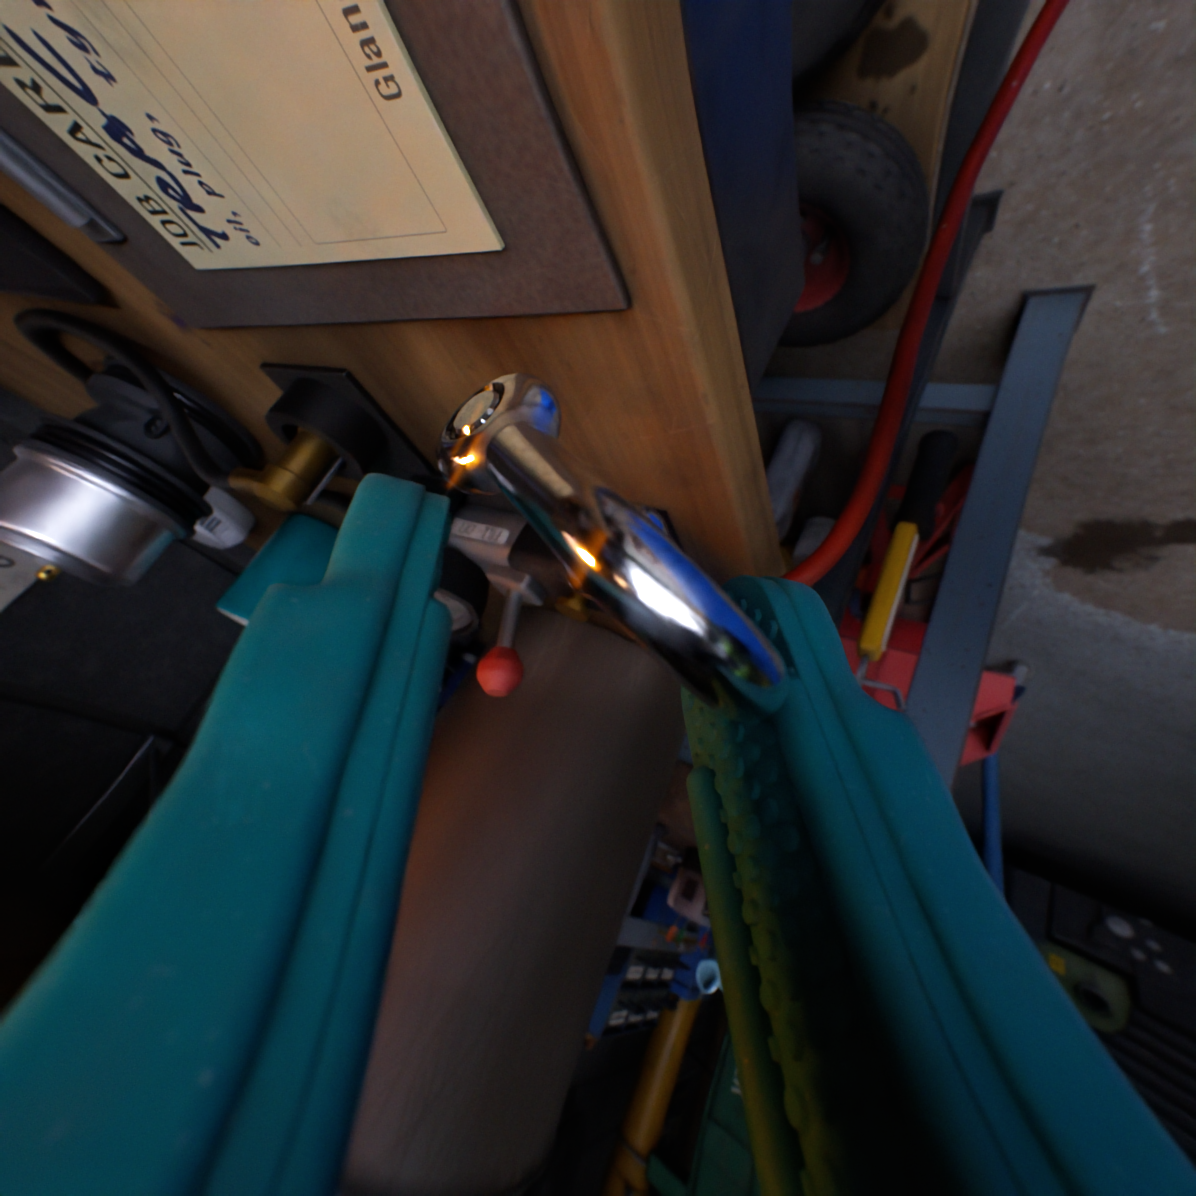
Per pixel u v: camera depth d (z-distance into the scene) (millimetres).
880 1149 54
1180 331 887
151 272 267
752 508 253
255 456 419
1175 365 924
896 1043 51
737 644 59
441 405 268
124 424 364
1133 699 1696
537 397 84
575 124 138
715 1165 1978
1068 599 1442
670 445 224
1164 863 2668
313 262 209
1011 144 779
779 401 967
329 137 163
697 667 59
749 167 226
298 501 291
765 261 258
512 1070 346
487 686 282
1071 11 704
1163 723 1743
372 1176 304
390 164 161
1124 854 2778
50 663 631
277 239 207
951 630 695
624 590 58
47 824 667
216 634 755
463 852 362
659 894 1732
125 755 704
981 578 713
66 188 239
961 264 783
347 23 137
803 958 65
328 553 502
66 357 406
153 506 362
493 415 83
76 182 236
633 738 423
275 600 57
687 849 964
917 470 659
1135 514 1164
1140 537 1206
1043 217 824
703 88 189
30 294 330
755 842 77
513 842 369
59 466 345
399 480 78
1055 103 746
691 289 168
